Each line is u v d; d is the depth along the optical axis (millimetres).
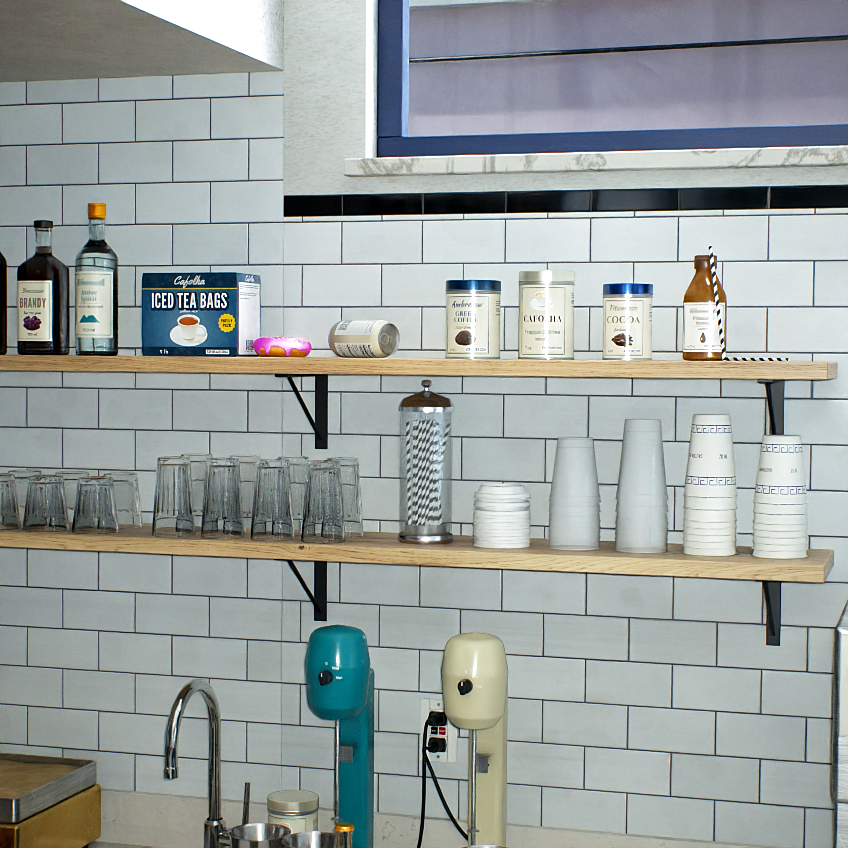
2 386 3452
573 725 3147
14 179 3425
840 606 3005
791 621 3029
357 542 3051
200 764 3359
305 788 3299
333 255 3242
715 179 3037
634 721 3115
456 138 3231
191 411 3336
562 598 3143
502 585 3176
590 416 3116
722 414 2919
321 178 3243
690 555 2892
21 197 3422
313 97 3242
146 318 3165
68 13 2720
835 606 3007
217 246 3308
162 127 3331
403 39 3260
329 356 3252
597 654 3129
